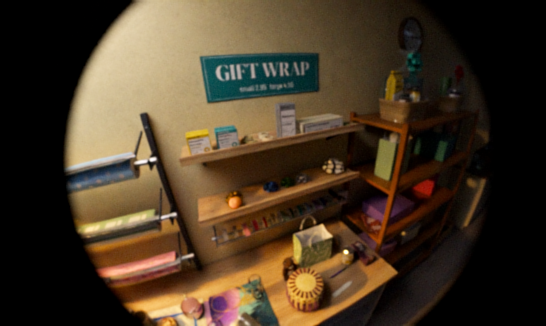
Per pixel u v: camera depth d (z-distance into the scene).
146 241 0.942
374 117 1.153
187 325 0.793
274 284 1.009
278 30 0.849
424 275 1.764
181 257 0.857
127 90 0.691
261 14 0.794
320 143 1.186
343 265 1.088
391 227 1.291
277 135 0.877
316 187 0.998
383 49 1.132
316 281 0.861
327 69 1.024
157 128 0.791
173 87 0.762
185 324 0.796
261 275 1.066
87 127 0.664
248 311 0.872
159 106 0.764
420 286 1.660
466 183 2.117
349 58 1.055
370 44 1.079
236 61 0.824
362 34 1.033
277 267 1.111
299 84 0.985
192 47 0.737
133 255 0.935
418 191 1.652
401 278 1.789
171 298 0.928
